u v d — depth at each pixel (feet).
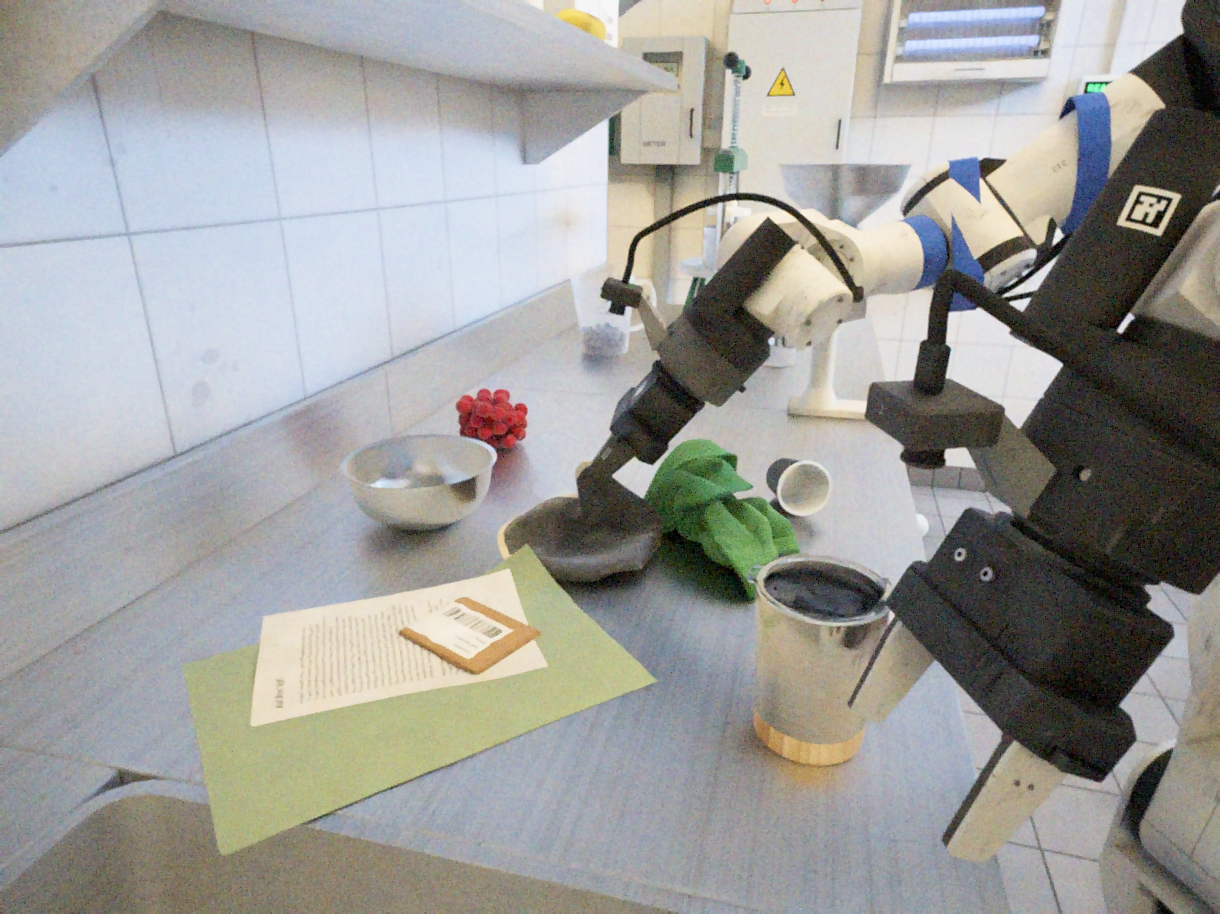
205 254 2.505
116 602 2.241
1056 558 1.042
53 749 1.736
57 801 1.600
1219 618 2.493
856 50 8.901
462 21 2.304
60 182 2.029
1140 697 6.648
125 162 2.203
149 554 2.333
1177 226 0.998
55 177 2.016
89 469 2.183
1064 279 1.046
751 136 9.458
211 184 2.504
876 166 3.379
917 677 1.346
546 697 1.893
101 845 1.606
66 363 2.088
